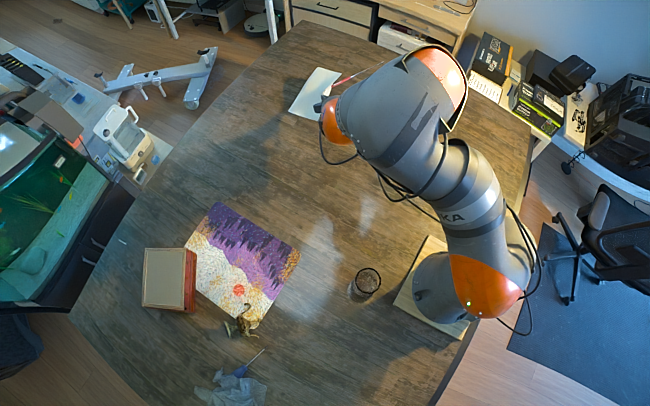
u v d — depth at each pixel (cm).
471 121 122.7
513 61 163.6
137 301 96.0
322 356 91.0
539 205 186.5
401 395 85.7
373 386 87.2
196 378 87.2
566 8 126.8
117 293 96.6
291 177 112.8
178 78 207.3
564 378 143.2
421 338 92.5
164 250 93.6
